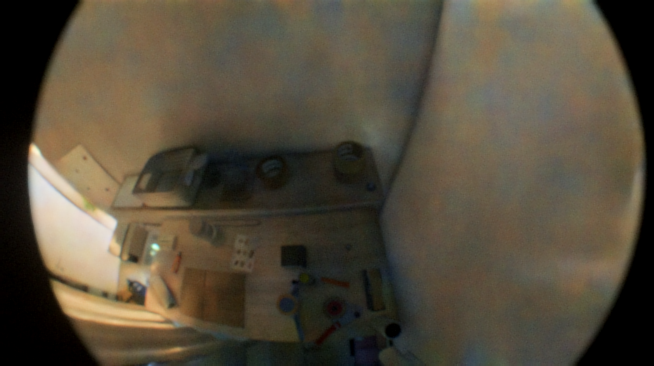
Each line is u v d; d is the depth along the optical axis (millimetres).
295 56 393
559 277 107
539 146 167
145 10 175
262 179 533
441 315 417
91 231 921
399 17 328
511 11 137
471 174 342
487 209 293
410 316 651
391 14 323
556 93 119
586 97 73
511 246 220
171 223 959
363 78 462
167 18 222
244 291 746
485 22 201
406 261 737
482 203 309
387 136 647
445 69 370
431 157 512
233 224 993
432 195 521
